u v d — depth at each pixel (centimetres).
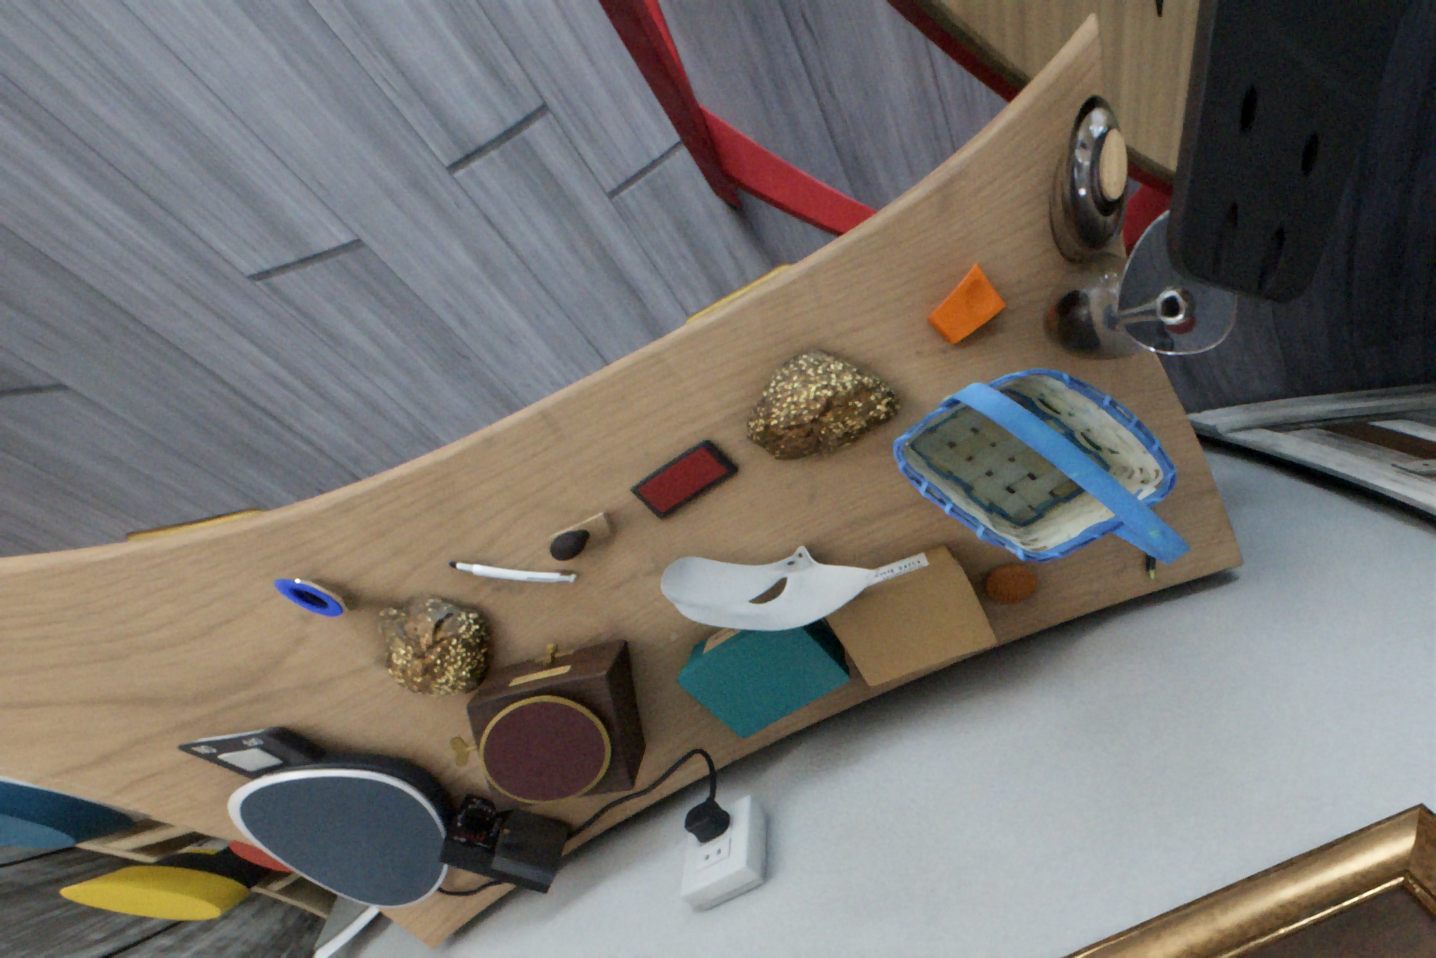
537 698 50.0
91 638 43.1
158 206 72.5
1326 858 44.3
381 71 68.8
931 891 56.2
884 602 56.2
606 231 73.6
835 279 35.8
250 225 72.8
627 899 69.3
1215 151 14.7
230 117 70.0
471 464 38.5
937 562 57.2
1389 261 91.8
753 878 61.7
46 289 75.6
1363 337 100.0
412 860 61.5
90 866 91.3
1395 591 63.7
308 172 71.2
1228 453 101.4
